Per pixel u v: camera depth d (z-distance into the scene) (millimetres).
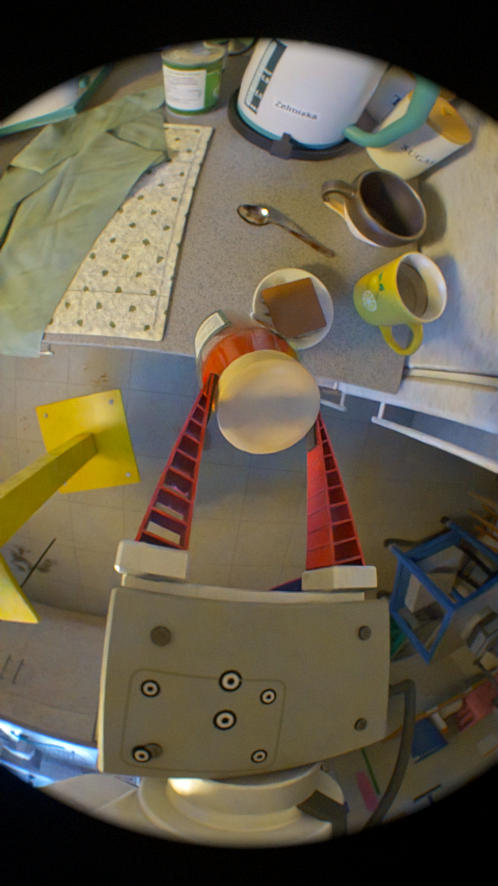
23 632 1081
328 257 310
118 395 1150
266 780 51
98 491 1263
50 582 1359
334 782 63
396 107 163
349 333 342
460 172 213
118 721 54
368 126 246
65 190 221
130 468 1246
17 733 581
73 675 970
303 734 67
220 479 1345
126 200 247
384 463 1477
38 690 799
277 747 62
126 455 1227
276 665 79
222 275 299
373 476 1487
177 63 113
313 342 317
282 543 1507
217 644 78
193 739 58
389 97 179
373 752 1046
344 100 148
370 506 1541
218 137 237
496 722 964
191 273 293
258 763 57
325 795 50
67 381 1103
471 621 1033
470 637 1017
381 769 898
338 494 149
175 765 50
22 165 181
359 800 691
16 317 261
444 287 247
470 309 258
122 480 1255
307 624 91
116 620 71
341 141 245
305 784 51
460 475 1626
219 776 51
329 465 160
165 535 1382
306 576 134
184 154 238
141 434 1226
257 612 87
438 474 1579
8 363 1019
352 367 355
